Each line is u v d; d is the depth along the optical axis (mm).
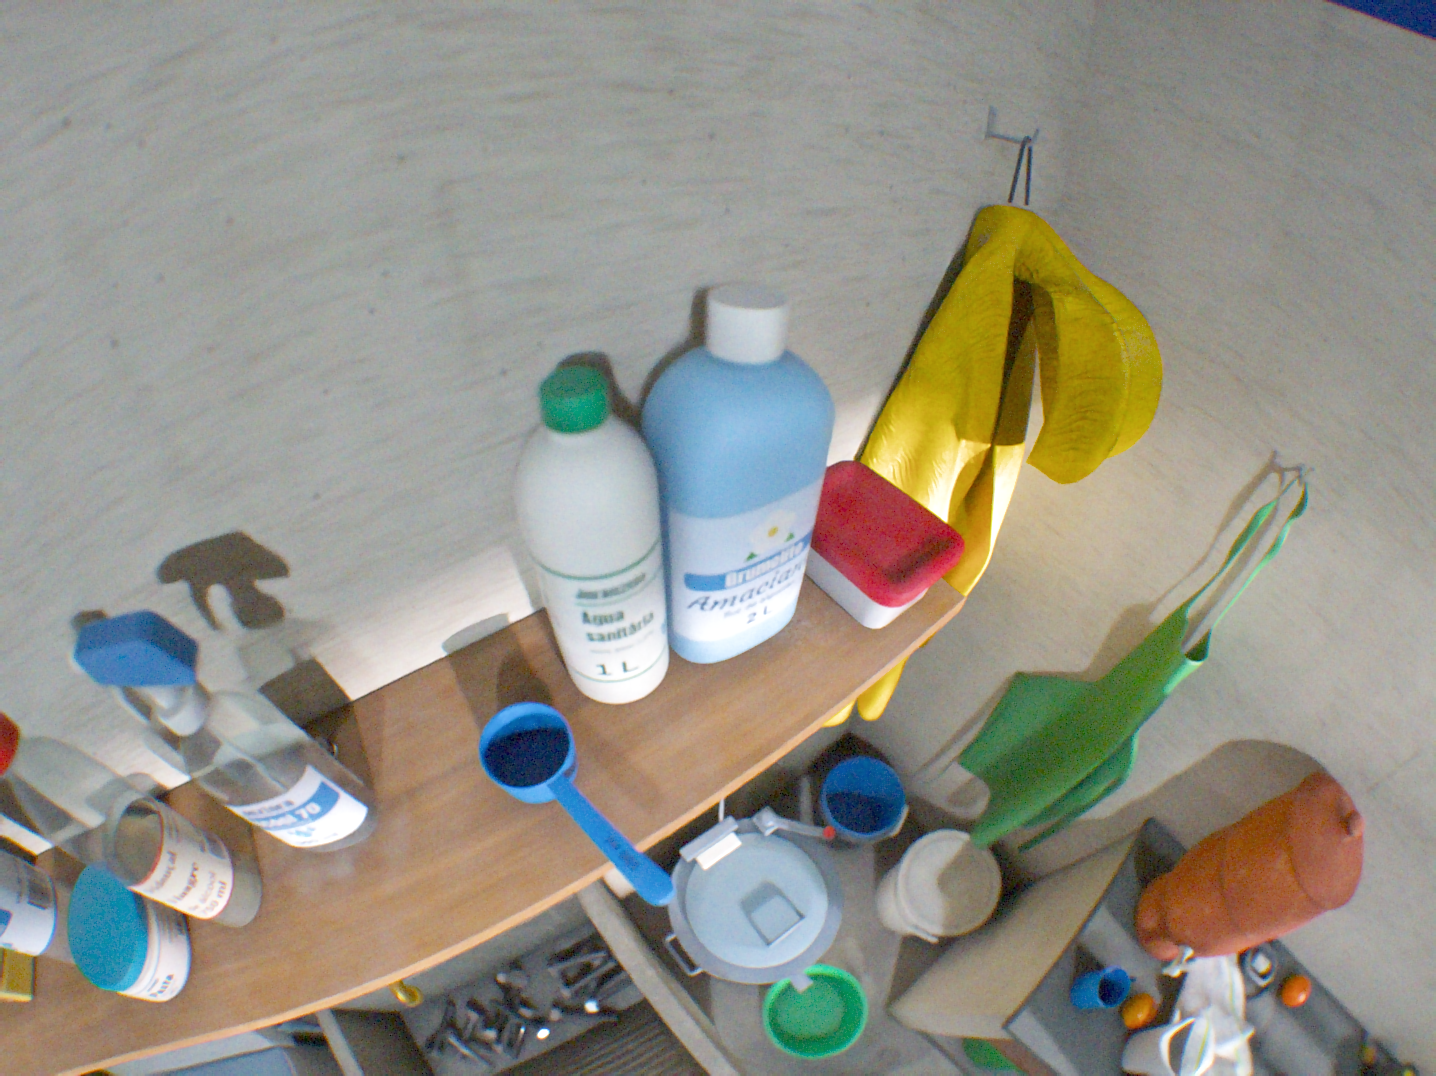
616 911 834
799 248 419
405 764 358
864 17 302
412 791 343
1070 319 437
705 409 294
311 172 187
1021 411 624
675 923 941
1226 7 263
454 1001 775
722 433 292
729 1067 569
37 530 148
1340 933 380
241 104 140
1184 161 455
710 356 304
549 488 271
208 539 247
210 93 124
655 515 315
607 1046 715
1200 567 665
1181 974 567
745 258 393
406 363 284
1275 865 405
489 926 280
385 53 171
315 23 137
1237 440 556
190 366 195
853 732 1765
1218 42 308
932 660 1303
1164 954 595
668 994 660
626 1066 645
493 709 402
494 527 397
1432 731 283
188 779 301
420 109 203
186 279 171
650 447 325
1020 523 949
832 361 535
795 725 408
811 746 1562
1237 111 349
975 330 557
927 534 473
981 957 1017
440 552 376
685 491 317
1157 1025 500
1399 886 281
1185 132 430
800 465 335
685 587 377
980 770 1283
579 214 296
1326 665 483
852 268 471
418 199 233
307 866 282
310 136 175
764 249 398
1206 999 488
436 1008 753
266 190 177
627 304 357
